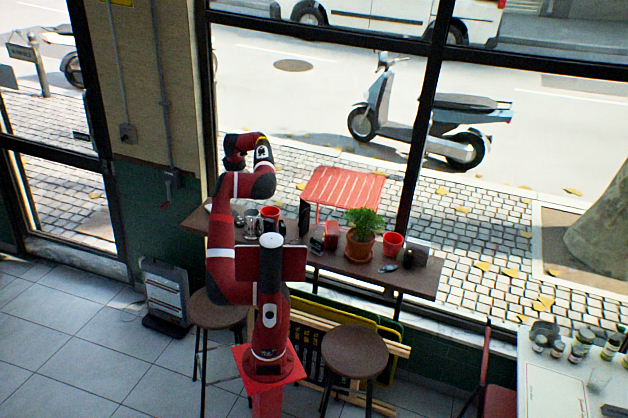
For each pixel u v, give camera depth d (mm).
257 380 1949
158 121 2892
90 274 3882
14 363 3189
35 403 2968
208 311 2622
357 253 2547
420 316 3014
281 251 1715
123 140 2953
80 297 3676
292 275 1820
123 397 3014
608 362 2476
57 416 2904
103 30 2720
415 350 3061
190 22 2541
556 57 2126
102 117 3052
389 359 3105
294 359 2052
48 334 3383
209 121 2863
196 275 3437
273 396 2088
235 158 2347
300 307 2974
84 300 3651
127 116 2930
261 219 2639
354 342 2502
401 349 2709
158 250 3446
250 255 1760
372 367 2382
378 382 3189
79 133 3219
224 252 1897
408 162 2553
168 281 3240
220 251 1894
